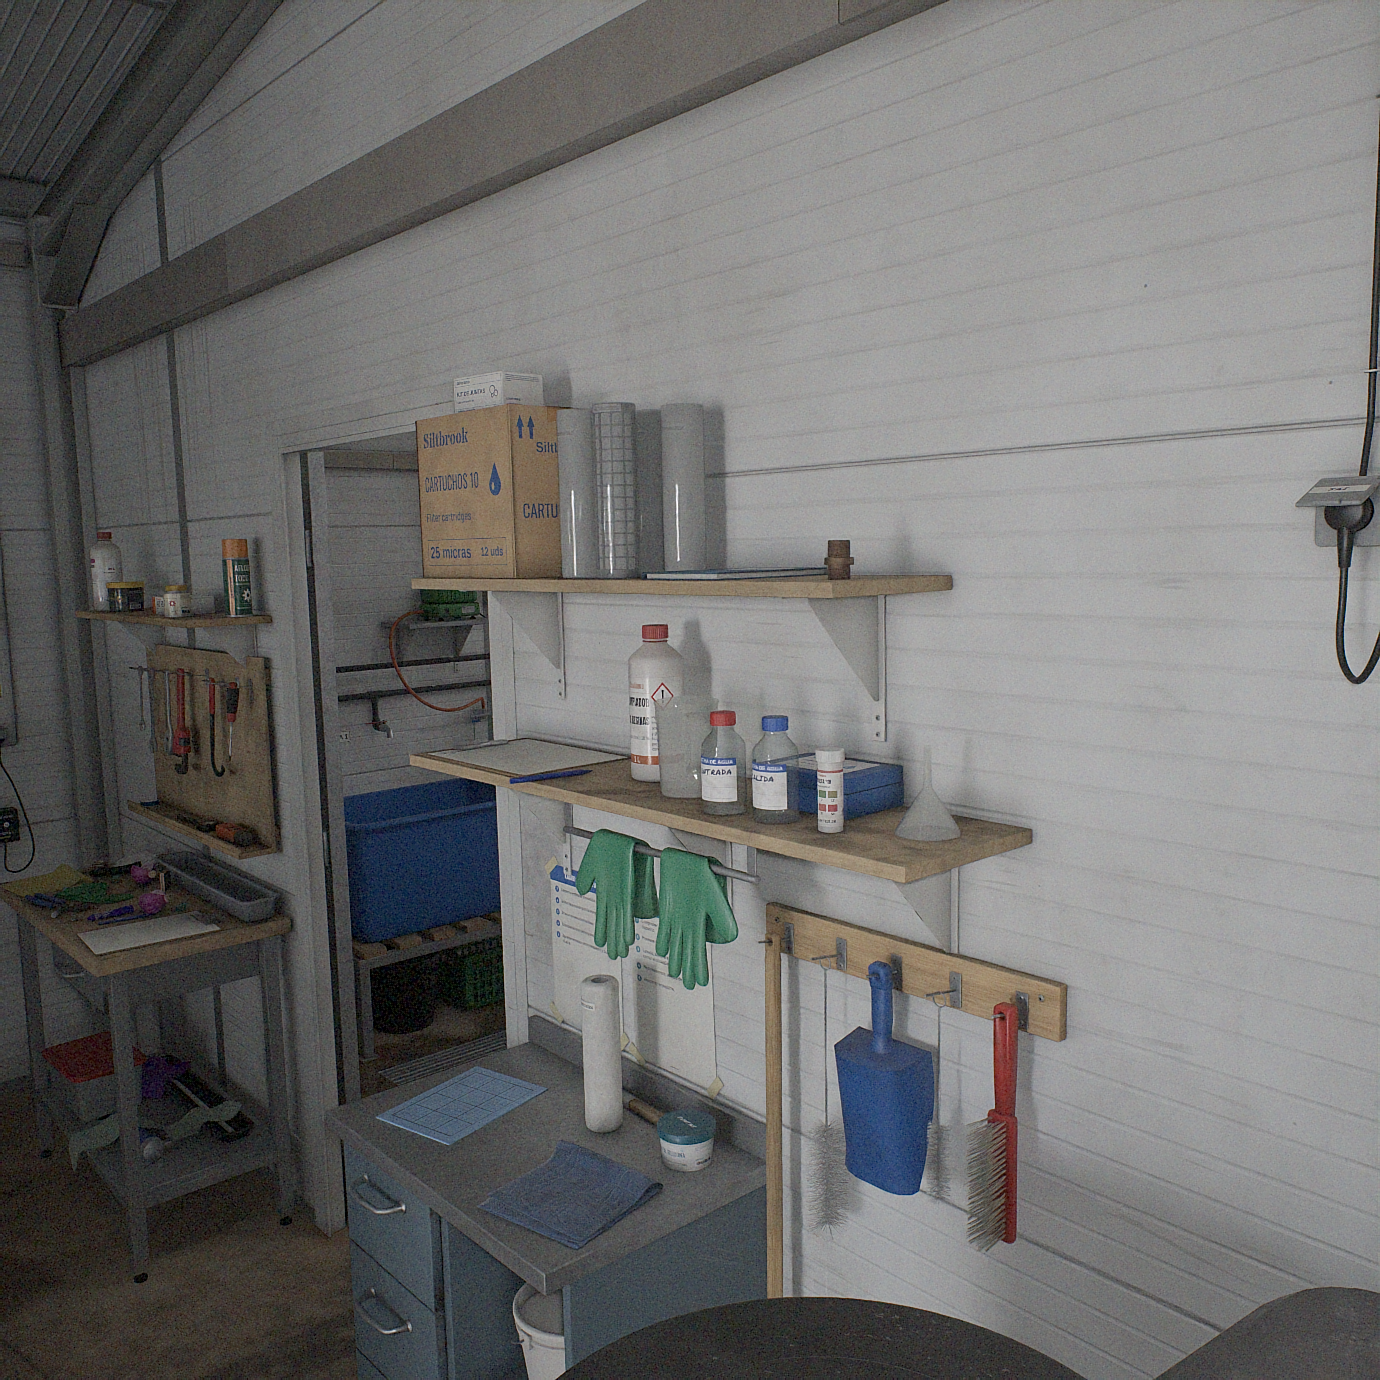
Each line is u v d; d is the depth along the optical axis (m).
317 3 2.673
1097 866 1.443
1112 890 1.432
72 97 3.547
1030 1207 1.562
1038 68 1.402
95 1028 4.354
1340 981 1.248
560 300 2.120
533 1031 2.378
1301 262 1.210
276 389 3.021
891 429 1.609
